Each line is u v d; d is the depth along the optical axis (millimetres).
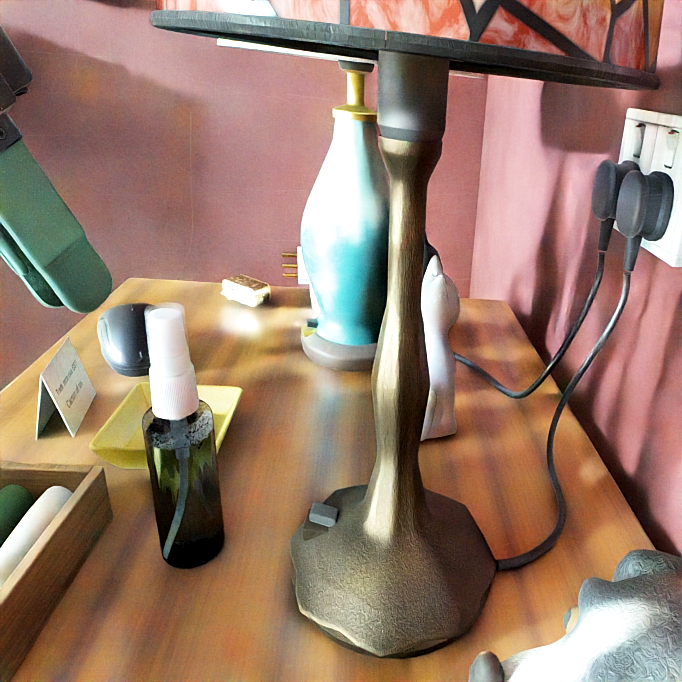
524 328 735
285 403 471
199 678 259
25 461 375
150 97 914
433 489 395
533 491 405
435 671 275
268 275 1049
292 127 958
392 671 272
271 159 973
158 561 314
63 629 273
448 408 445
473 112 986
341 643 278
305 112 951
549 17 146
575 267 561
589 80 273
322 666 270
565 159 592
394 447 287
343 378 520
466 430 465
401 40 138
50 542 275
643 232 380
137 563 312
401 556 295
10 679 249
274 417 452
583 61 154
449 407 445
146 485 367
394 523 298
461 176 1025
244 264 1035
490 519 374
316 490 380
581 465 440
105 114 915
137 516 342
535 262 691
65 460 380
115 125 922
